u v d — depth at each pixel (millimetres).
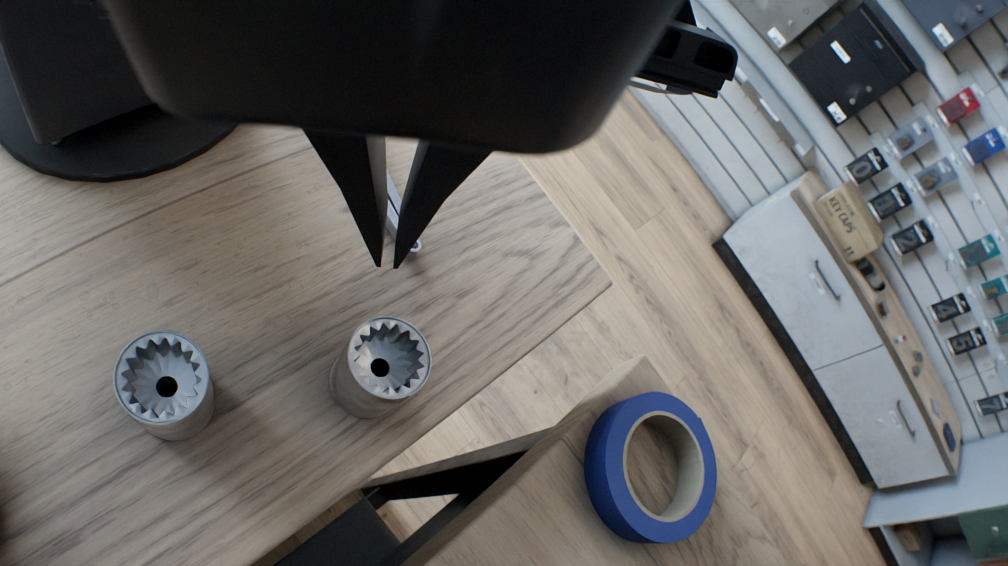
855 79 1413
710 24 1729
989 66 1147
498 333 287
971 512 1401
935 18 1129
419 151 151
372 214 150
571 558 316
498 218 320
